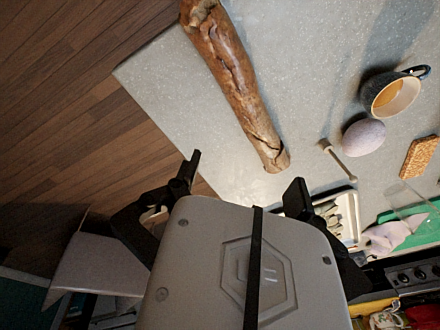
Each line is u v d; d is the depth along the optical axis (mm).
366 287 127
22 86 1179
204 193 1942
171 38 270
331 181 494
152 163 1643
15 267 2731
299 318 86
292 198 177
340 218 611
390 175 493
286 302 89
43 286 2978
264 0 250
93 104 1279
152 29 1034
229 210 120
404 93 308
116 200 1927
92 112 1315
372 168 472
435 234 706
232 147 402
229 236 108
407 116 380
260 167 445
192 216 113
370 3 259
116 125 1390
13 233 2185
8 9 945
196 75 305
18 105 1252
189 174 152
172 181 150
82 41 1049
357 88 336
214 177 457
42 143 1448
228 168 441
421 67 287
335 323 89
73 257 1571
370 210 595
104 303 2609
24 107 1263
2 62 1090
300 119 369
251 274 90
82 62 1115
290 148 414
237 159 425
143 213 132
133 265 1777
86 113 1317
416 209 585
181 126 362
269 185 488
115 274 1656
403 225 602
